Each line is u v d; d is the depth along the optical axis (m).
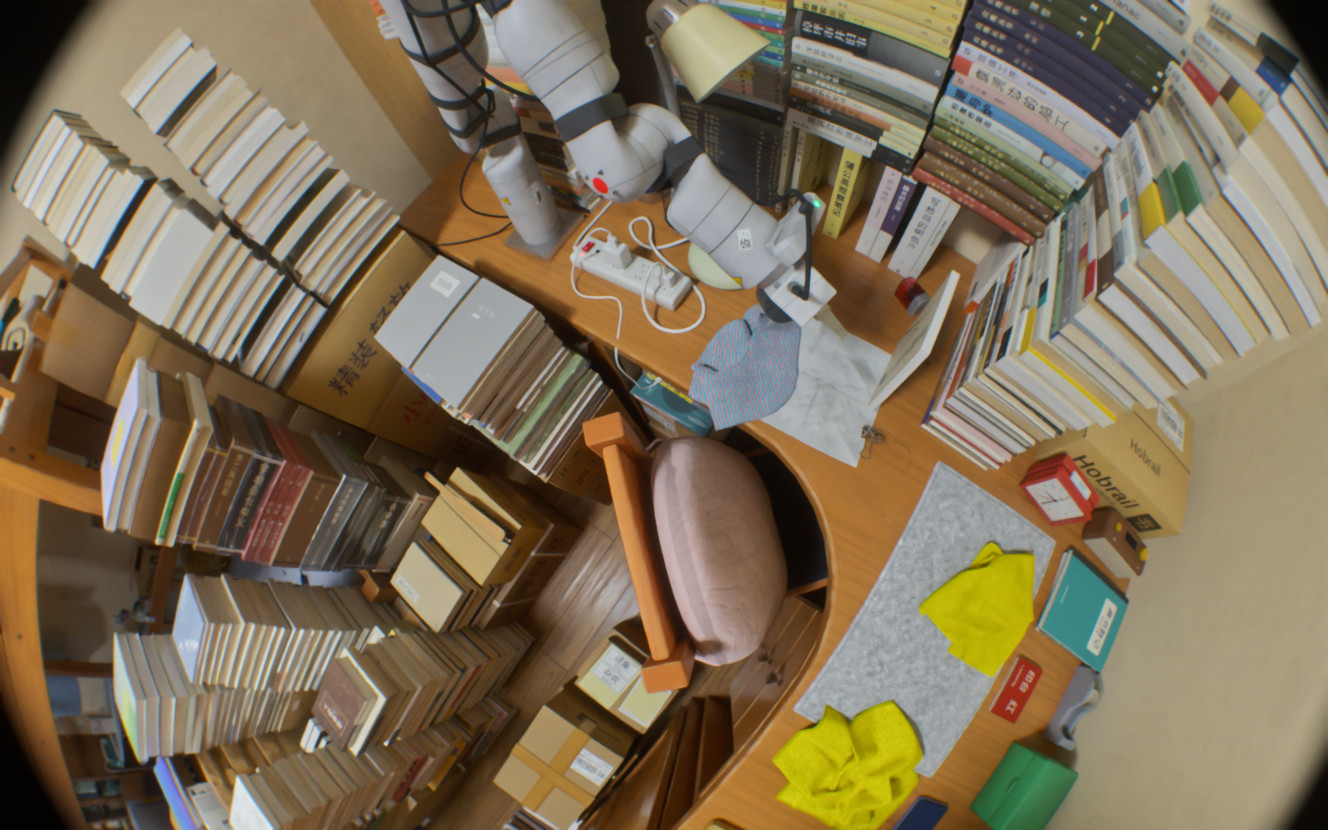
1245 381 0.292
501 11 0.200
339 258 0.632
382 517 0.868
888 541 0.568
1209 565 0.293
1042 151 0.317
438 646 0.873
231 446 0.453
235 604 0.520
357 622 0.829
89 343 0.237
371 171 1.546
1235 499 0.274
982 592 0.512
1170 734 0.210
